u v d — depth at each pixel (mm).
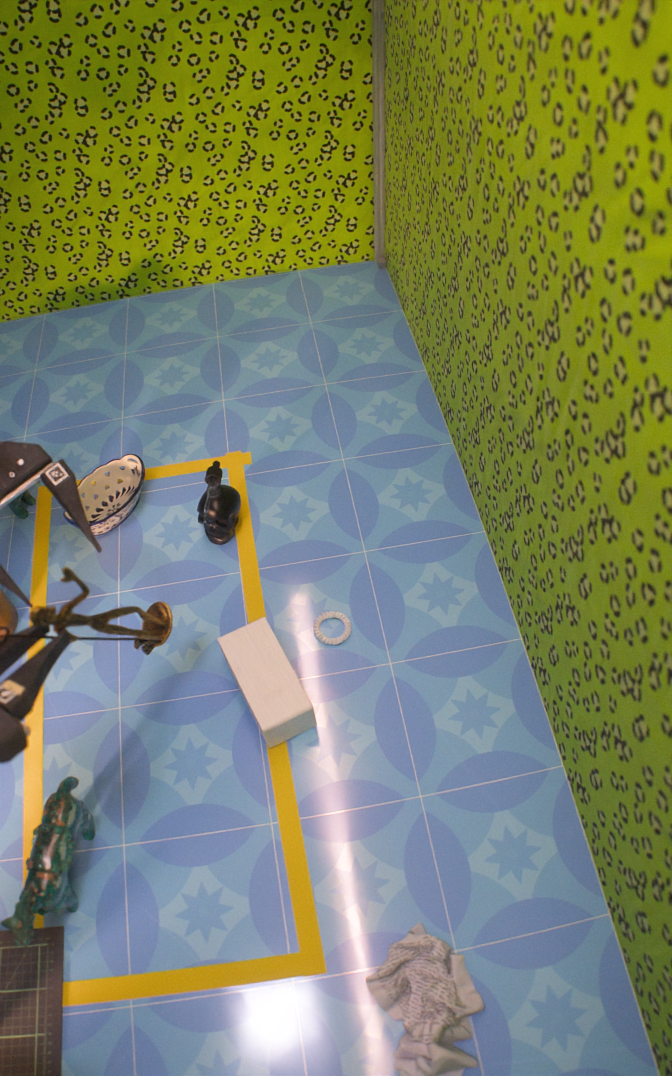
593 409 651
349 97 1240
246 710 958
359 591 1059
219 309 1466
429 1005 715
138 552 1115
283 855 846
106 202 1323
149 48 1109
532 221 702
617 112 496
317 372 1336
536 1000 737
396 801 880
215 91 1190
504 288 826
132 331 1440
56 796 800
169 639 1025
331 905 809
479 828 854
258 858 844
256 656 929
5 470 720
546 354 739
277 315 1444
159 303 1491
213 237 1434
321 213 1432
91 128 1200
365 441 1229
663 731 605
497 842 843
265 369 1348
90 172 1267
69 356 1405
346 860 840
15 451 727
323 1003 747
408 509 1142
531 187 685
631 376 566
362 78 1215
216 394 1314
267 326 1424
